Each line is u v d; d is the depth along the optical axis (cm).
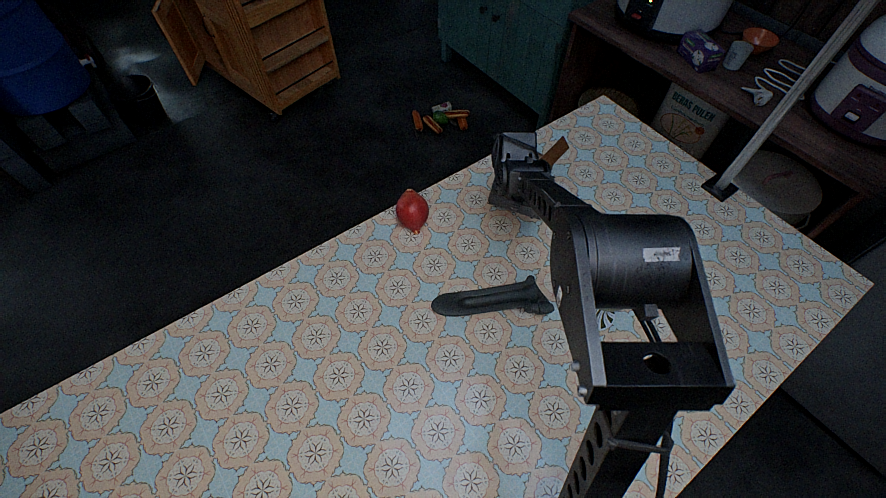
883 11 128.8
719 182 99.6
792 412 149.5
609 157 107.2
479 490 66.5
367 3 298.8
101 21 281.9
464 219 95.8
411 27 282.5
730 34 151.6
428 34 278.2
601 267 28.4
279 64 205.3
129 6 292.7
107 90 212.9
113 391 74.1
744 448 142.8
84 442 69.6
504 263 89.5
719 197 99.2
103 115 199.3
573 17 157.9
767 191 149.6
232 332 80.3
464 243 92.2
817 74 75.0
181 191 201.8
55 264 178.9
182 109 234.3
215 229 189.9
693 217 97.0
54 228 189.1
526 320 82.4
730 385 25.1
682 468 68.6
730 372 25.4
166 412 72.3
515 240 92.8
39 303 168.9
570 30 178.2
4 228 188.7
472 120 232.2
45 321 164.8
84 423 71.2
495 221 95.6
